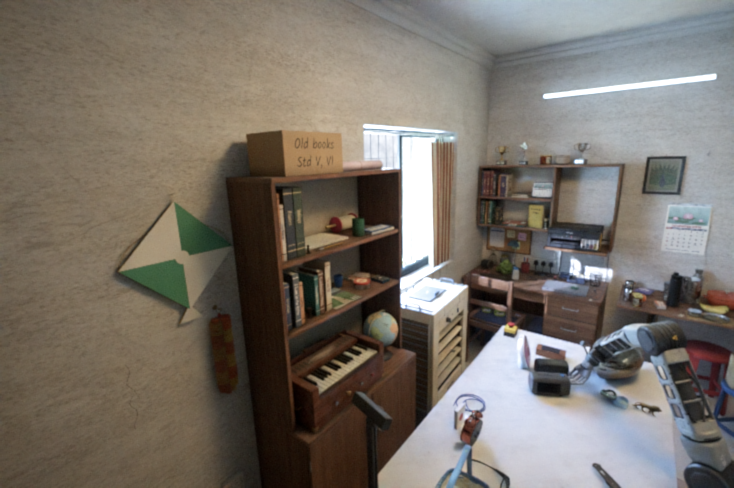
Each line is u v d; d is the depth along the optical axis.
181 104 1.293
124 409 1.266
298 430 1.531
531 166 3.210
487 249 3.856
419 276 2.917
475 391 1.772
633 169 2.956
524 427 1.531
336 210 1.991
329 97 1.858
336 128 1.925
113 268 1.188
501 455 1.393
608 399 1.687
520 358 1.913
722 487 1.141
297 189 1.418
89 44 1.069
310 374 1.650
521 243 3.620
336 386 1.577
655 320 3.046
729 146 2.587
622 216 3.065
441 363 2.395
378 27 2.097
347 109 1.975
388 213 2.005
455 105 2.989
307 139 1.424
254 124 1.535
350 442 1.688
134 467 1.316
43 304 1.058
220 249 1.453
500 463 1.357
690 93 2.659
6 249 0.982
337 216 2.003
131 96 1.169
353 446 1.711
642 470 1.309
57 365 1.101
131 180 1.198
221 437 1.593
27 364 1.046
